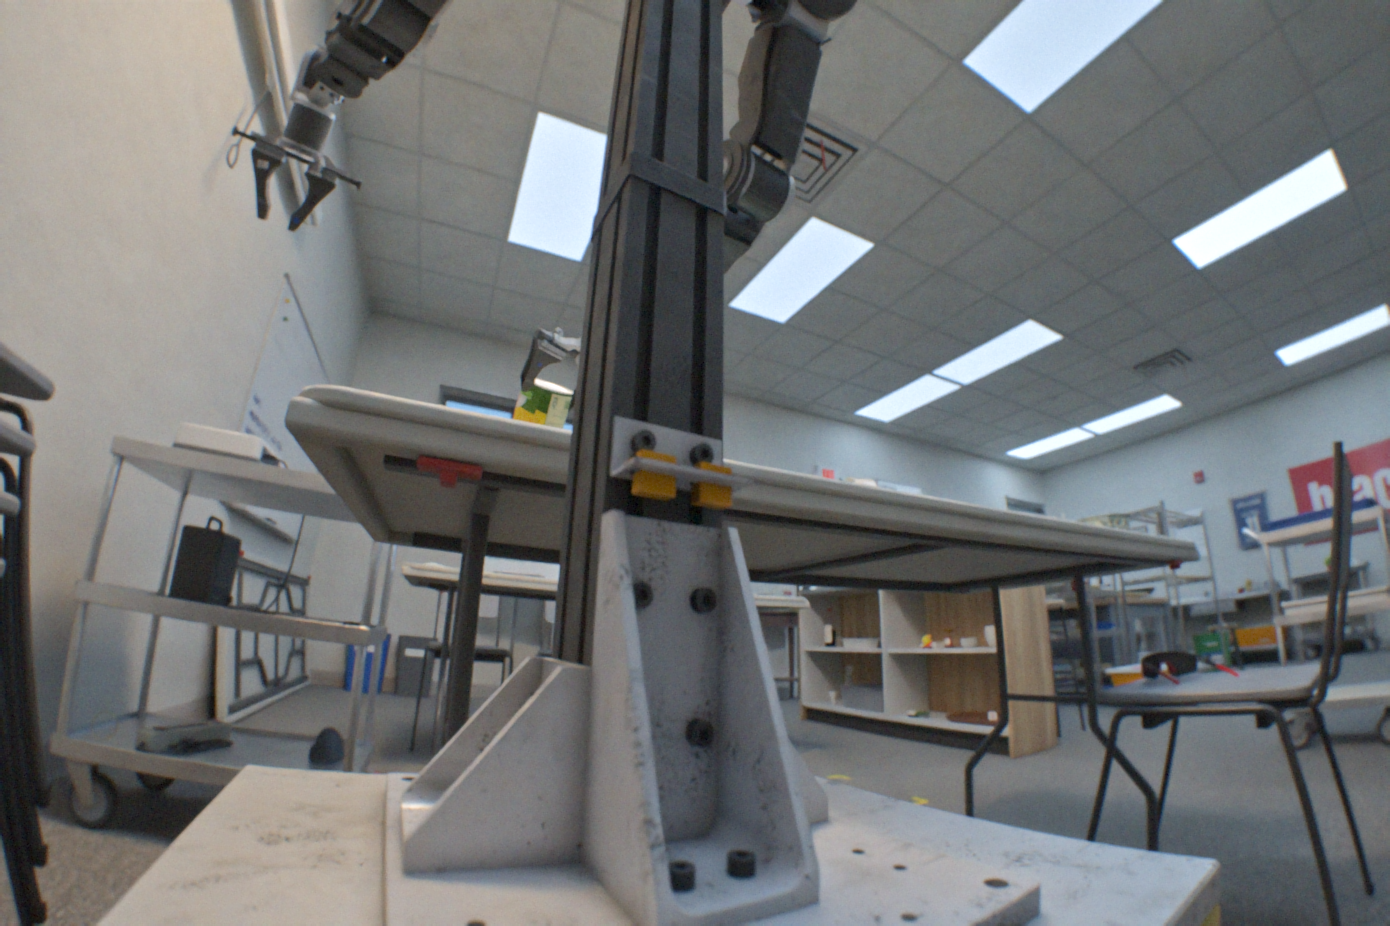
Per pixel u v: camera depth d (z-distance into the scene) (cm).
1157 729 248.6
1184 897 13.2
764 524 66.7
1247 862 86.9
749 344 503.9
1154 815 92.6
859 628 396.7
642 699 16.9
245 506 220.5
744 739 19.8
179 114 126.8
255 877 14.2
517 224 360.3
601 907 14.7
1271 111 218.6
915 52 234.2
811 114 272.5
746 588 22.0
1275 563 500.6
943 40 226.5
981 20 214.5
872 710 329.9
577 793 18.7
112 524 128.6
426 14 49.0
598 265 32.0
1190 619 584.4
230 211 174.6
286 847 17.0
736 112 275.2
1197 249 328.8
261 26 151.2
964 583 154.7
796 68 51.0
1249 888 76.4
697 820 20.0
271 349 242.2
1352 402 440.2
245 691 227.4
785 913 14.6
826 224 350.2
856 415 649.5
